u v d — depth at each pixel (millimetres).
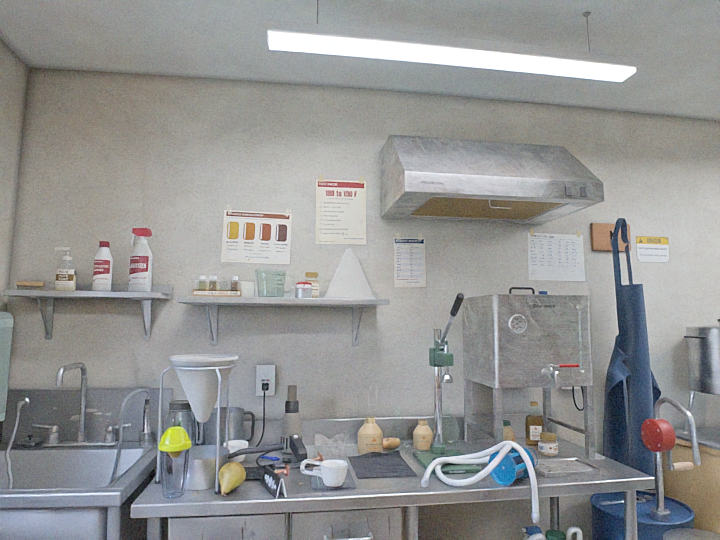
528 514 2069
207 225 1996
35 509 1290
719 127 2439
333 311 2037
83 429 1772
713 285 2332
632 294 2074
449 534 2009
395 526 1399
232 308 1976
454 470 1581
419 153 1819
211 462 1430
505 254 2181
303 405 1977
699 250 2341
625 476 1539
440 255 2134
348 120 2137
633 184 2322
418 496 1407
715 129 2434
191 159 2015
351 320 2044
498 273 2166
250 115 2073
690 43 1760
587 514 2110
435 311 2103
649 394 2002
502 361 1721
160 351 1915
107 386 1871
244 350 1965
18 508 1255
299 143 2092
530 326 1751
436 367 1805
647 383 2007
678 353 2262
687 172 2378
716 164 2411
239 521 1337
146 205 1967
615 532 1813
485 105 2246
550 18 1635
